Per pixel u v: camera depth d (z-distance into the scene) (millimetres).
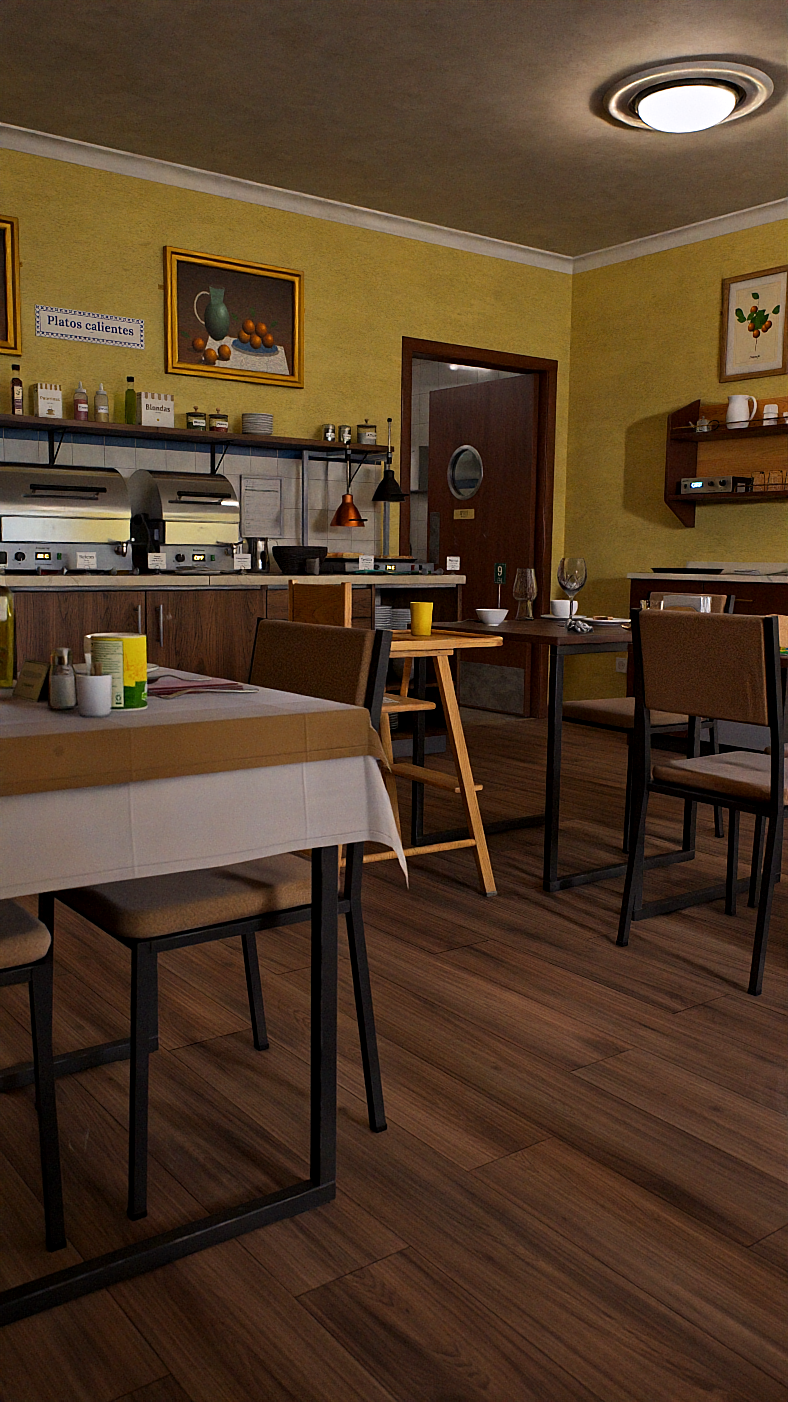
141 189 5045
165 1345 1394
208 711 1553
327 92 4261
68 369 4937
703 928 2998
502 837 3945
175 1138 1888
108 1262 1504
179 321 5211
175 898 1682
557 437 6720
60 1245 1582
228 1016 2389
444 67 4031
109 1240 1606
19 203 4738
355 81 4159
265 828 1523
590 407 6602
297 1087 2075
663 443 6193
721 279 5826
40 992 1532
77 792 1373
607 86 4176
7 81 4196
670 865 3610
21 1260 1558
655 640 2706
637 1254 1588
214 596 4720
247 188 5318
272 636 2059
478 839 3234
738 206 5573
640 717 2804
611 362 6453
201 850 1465
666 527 6214
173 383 5235
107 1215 1666
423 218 5836
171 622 4616
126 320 5062
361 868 1840
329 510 5813
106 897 1686
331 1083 1682
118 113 4490
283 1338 1409
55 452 4937
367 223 5756
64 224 4859
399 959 2740
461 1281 1524
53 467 4561
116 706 1543
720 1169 1812
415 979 2611
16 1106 1991
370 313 5839
